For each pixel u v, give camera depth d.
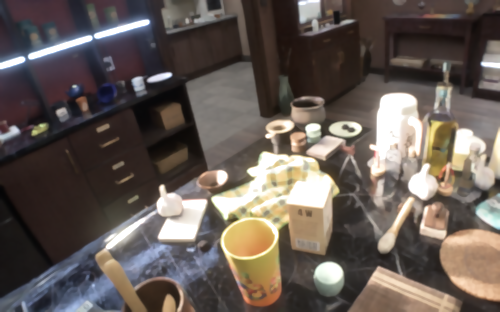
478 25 2.855
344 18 3.261
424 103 2.977
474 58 3.030
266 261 0.409
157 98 2.196
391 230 0.529
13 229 1.279
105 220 1.678
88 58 1.795
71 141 1.440
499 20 2.415
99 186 1.606
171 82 1.768
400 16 3.173
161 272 0.556
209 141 2.973
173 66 2.287
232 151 2.722
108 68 1.898
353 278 0.481
